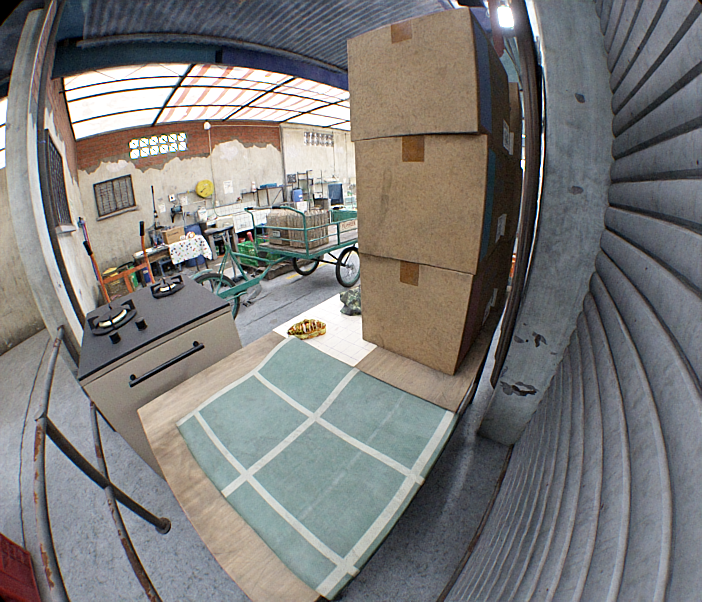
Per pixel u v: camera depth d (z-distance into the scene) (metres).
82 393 1.364
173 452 0.403
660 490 0.101
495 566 0.391
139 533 0.641
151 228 3.797
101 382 0.528
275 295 2.968
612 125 0.407
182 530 0.733
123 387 0.593
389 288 0.626
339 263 2.800
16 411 0.901
